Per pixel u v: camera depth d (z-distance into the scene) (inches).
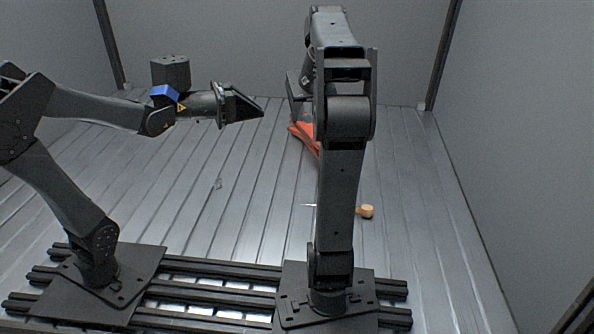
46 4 45.09
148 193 40.11
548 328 24.60
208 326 26.55
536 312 26.03
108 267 28.04
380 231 35.97
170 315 27.23
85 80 53.15
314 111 20.30
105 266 27.75
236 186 42.02
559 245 24.16
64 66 48.84
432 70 53.88
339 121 18.97
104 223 26.51
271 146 48.00
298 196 40.02
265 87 58.86
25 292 30.06
